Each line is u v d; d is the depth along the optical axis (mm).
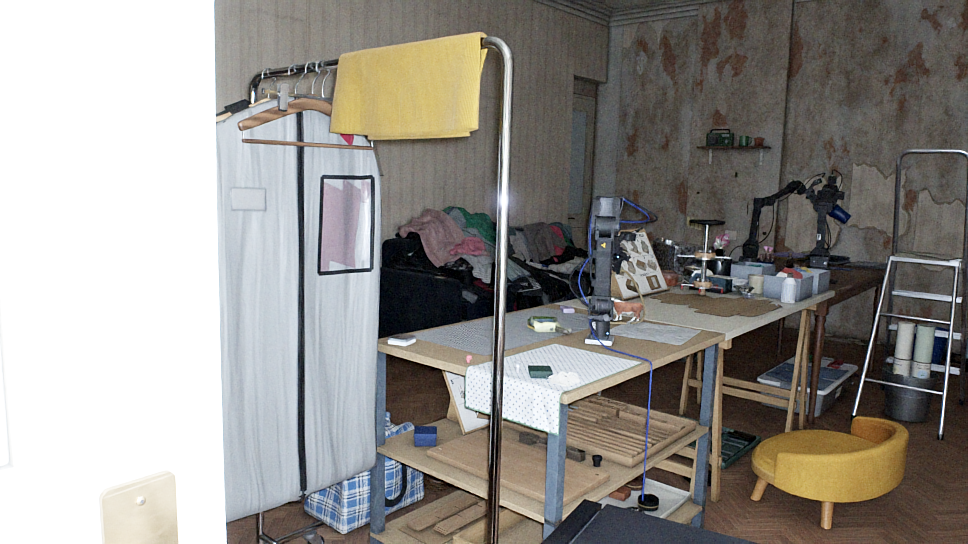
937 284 5410
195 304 403
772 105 6090
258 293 1786
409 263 5002
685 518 2392
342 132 1682
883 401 4118
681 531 1114
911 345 3792
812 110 5922
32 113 327
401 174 5242
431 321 4573
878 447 2544
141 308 378
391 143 5133
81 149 346
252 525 2472
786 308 2944
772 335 5876
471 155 5806
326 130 1872
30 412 340
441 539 2203
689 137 6682
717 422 2671
